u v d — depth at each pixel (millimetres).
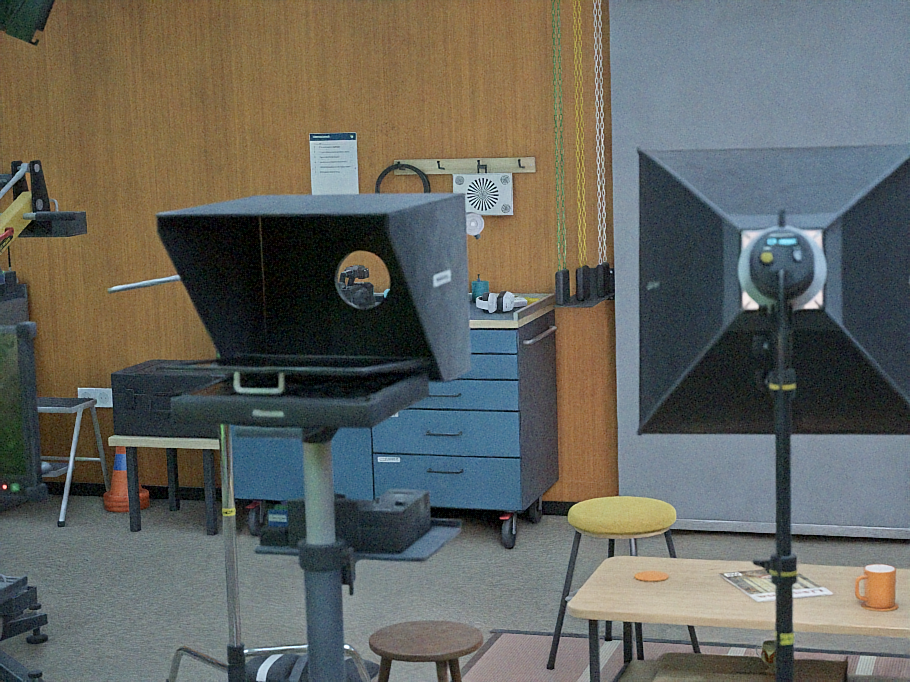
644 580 5049
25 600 5867
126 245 8024
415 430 7105
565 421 7547
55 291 8162
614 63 6979
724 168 3726
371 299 7269
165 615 6364
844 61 6726
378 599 6474
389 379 3627
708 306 3592
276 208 3541
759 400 3697
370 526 3780
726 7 6823
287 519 3884
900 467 6884
